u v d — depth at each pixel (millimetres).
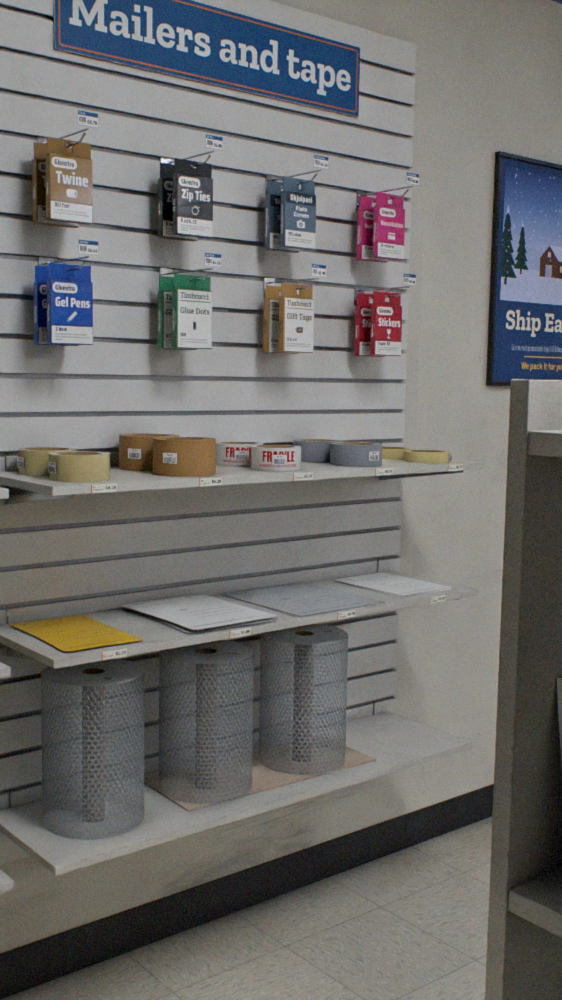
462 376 2923
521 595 856
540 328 3096
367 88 2578
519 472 848
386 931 2521
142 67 2184
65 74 2087
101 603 2259
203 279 2169
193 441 2040
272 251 2448
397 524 2795
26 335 2103
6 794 2165
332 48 2490
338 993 2264
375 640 2787
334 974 2336
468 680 3069
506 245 2966
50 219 1985
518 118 2960
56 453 1947
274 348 2411
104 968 2344
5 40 2005
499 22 2873
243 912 2599
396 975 2336
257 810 2195
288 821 2685
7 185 2036
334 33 2497
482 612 3078
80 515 2206
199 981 2300
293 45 2418
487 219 2922
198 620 2131
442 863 2880
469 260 2893
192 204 2172
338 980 2313
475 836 3054
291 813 2688
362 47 2555
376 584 2571
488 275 2948
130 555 2305
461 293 2887
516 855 887
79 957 2331
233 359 2410
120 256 2204
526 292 3040
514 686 865
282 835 2677
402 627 2874
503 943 890
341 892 2708
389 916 2592
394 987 2290
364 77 2569
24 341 2090
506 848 881
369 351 2595
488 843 3009
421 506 2873
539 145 3027
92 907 2344
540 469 855
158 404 2297
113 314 2207
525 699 873
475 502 3010
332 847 2786
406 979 2322
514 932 896
